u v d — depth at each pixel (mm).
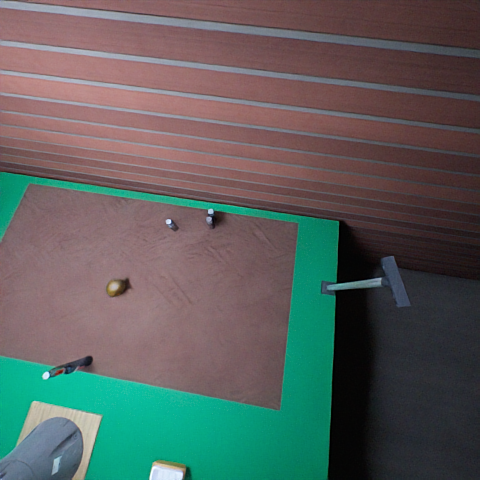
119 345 897
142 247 1012
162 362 878
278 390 847
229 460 788
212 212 951
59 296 954
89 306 941
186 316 926
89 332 912
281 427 814
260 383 854
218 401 839
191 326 914
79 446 783
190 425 819
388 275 522
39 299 951
